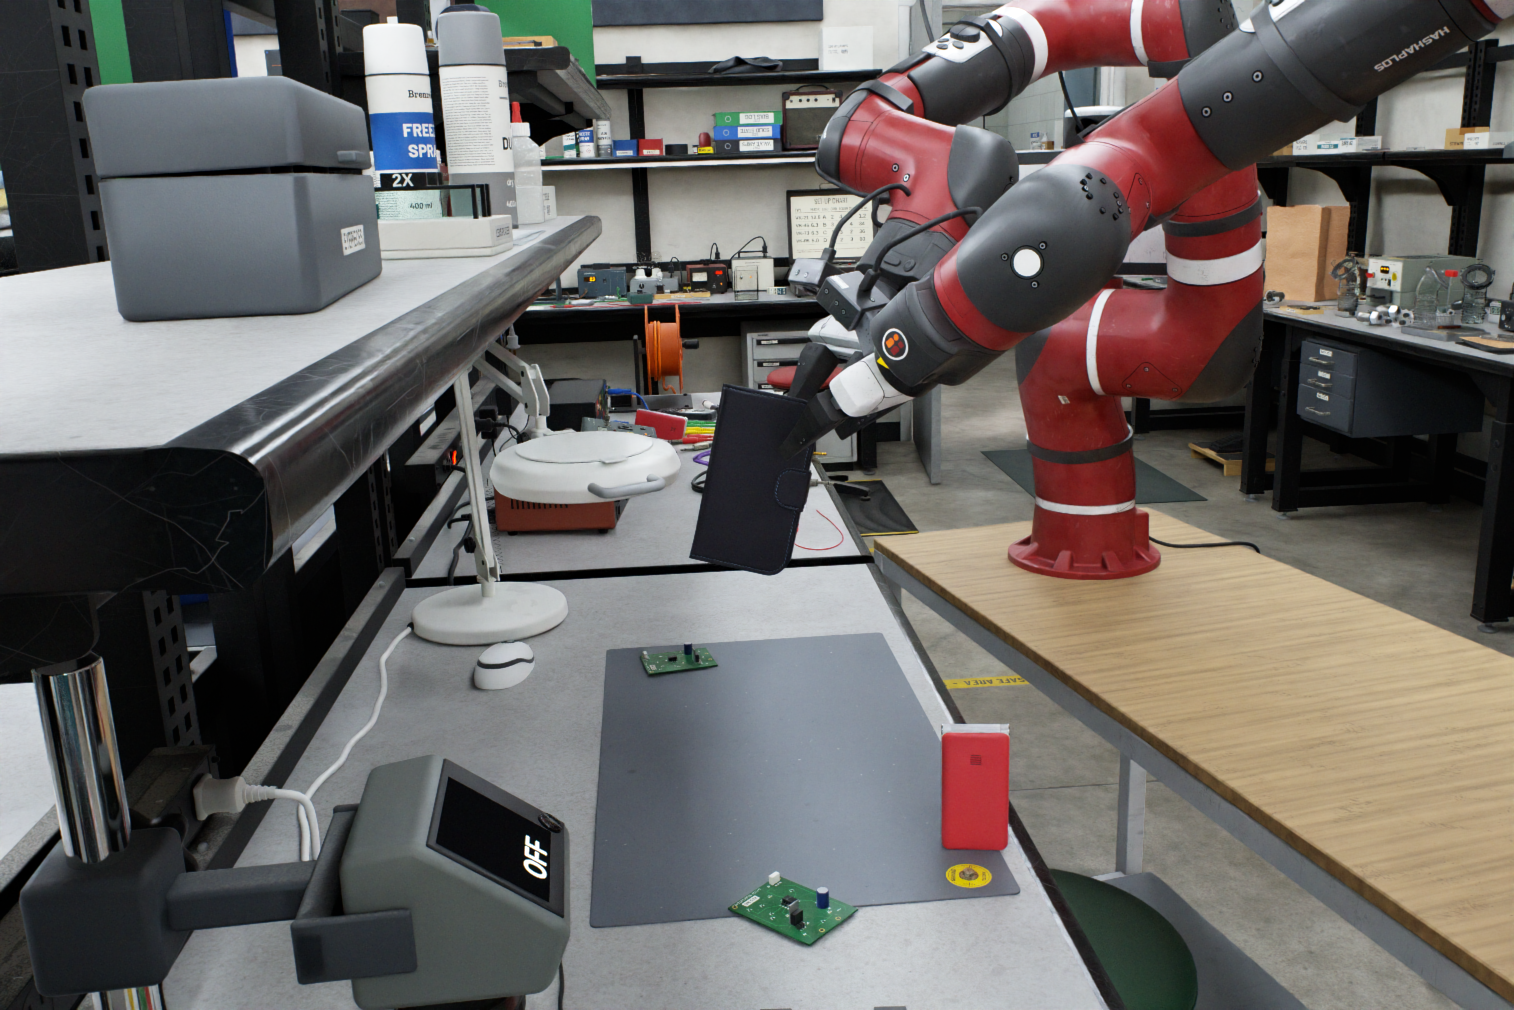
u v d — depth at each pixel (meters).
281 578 1.596
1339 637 1.505
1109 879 2.021
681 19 5.928
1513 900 0.968
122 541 0.254
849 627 1.616
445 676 1.500
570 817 1.159
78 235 0.930
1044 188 0.869
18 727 1.396
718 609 1.699
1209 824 2.682
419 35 1.351
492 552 1.650
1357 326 4.256
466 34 1.255
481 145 1.281
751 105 6.098
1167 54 1.375
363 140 0.662
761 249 6.266
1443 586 4.096
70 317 0.521
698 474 2.385
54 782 0.448
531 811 0.516
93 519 0.253
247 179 0.485
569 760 1.272
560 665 1.522
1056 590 1.704
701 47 6.018
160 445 0.253
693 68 5.989
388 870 0.441
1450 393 4.269
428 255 0.847
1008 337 0.929
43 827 1.105
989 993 0.893
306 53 1.614
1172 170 0.951
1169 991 1.334
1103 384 1.632
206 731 1.971
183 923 0.466
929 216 1.145
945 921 0.980
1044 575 1.767
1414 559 4.376
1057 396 1.698
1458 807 1.107
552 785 1.221
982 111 1.364
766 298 5.659
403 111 1.348
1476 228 4.792
